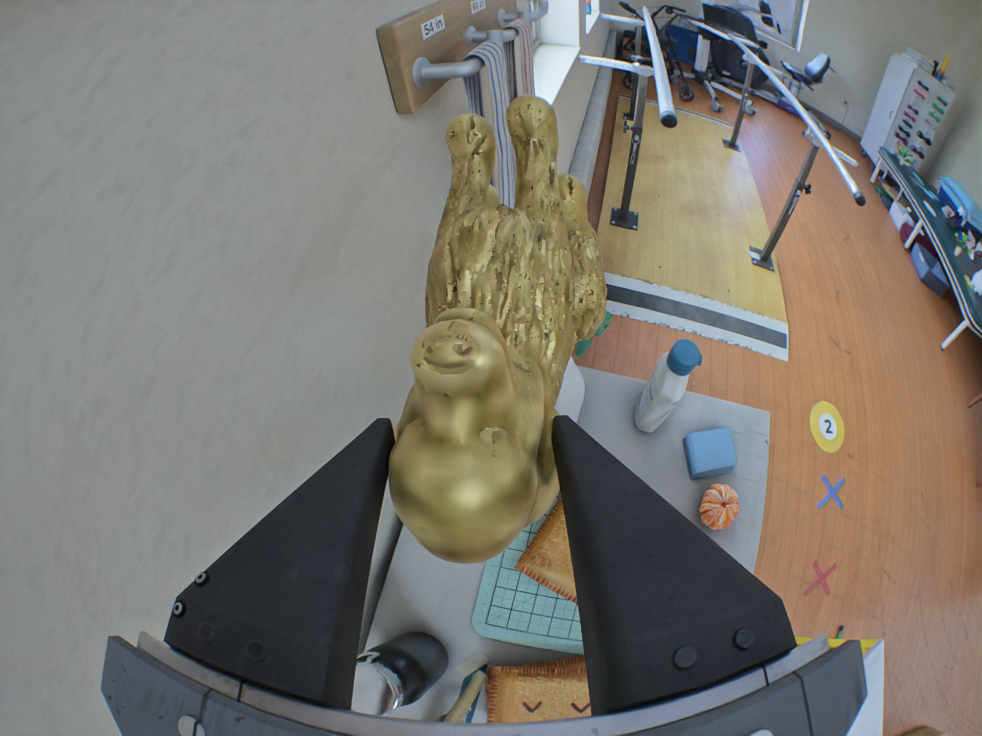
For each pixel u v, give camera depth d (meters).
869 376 1.305
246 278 0.202
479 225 0.119
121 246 0.107
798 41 1.897
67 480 0.088
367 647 0.433
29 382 0.064
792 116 2.506
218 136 0.139
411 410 0.105
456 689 0.404
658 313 1.511
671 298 1.518
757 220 1.697
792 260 1.619
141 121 0.085
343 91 0.218
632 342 1.478
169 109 0.098
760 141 2.159
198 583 0.056
